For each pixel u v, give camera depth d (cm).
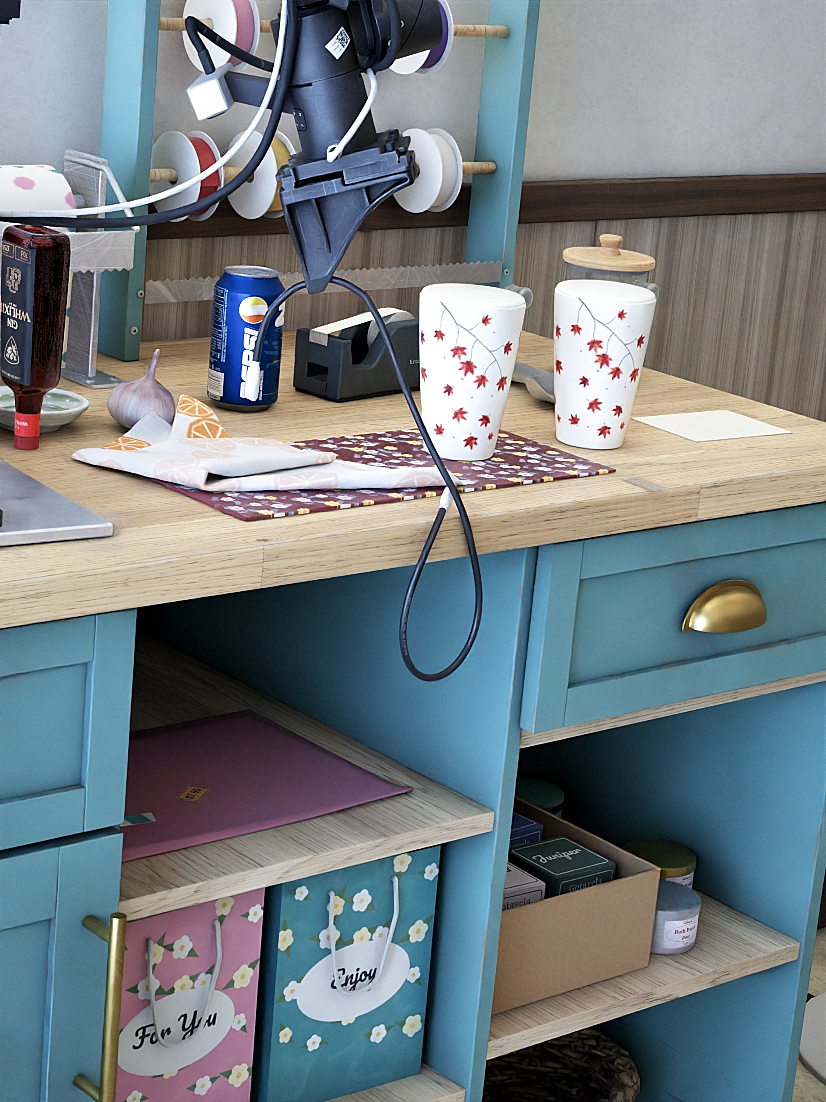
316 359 231.8
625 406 222.2
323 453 206.6
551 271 284.1
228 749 222.9
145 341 250.6
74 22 236.1
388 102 262.9
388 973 218.4
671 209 292.1
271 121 189.1
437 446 213.1
